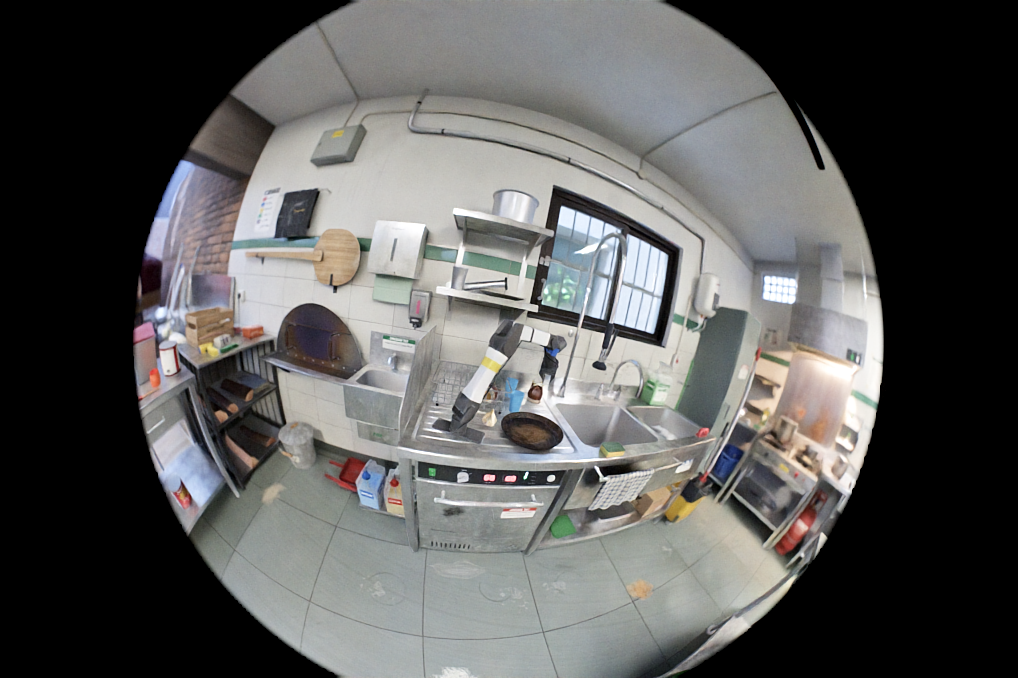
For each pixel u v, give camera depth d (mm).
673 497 1084
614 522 1056
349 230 1002
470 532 792
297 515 645
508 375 1324
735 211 1074
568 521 1065
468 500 734
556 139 1047
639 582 650
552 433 906
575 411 1271
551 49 411
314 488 903
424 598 535
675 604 382
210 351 436
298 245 936
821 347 487
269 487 670
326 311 1021
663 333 1530
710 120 443
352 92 599
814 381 680
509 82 719
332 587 365
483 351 1286
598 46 314
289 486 791
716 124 439
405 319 1175
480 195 1087
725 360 1251
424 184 1019
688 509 1000
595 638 328
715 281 1235
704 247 1346
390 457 1355
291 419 1165
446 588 631
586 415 1292
